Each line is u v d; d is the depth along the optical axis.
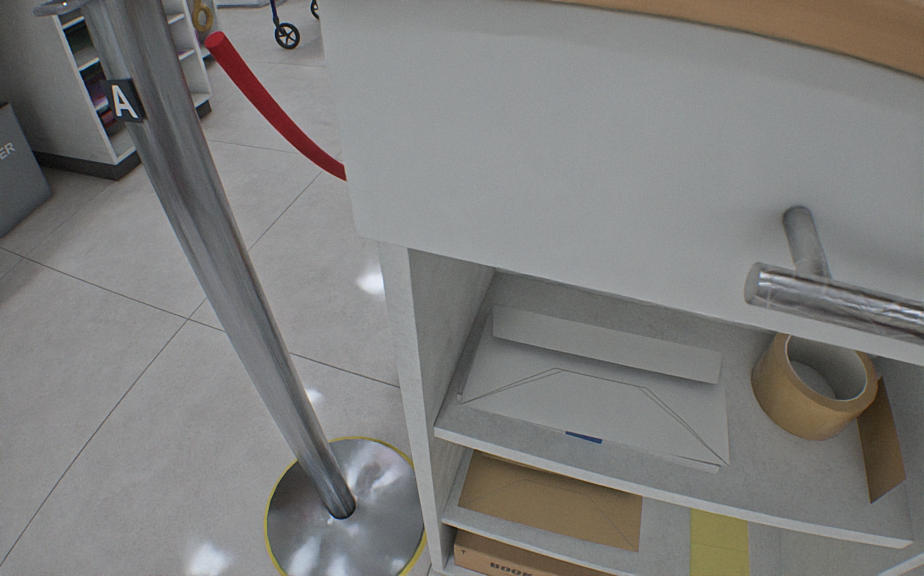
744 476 0.356
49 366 1.087
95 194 1.635
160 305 1.237
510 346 0.433
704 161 0.144
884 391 0.351
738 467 0.362
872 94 0.112
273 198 1.572
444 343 0.371
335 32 0.155
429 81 0.157
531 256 0.195
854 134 0.121
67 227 1.498
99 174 1.701
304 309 1.224
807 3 0.094
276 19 2.491
